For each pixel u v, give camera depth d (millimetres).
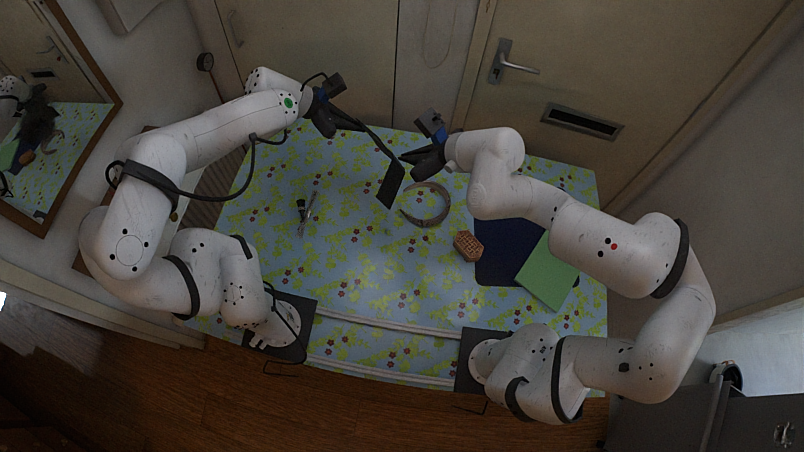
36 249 559
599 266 364
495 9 853
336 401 1418
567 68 966
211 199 382
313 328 875
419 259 982
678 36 720
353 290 931
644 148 1163
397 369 835
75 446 1037
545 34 882
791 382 1331
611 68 909
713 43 685
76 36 545
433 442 1339
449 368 839
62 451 933
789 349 1450
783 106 604
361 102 1308
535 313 914
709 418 720
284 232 1002
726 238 826
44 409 1157
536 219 566
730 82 753
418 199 1074
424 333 864
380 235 1012
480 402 1434
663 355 281
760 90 690
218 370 1436
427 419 1393
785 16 503
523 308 921
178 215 901
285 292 917
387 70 1145
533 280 947
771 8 515
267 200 1051
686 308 312
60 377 1266
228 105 490
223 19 1001
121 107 795
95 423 1189
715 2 584
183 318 478
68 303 661
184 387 1370
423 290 940
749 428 595
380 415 1396
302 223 1010
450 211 1058
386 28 988
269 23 1012
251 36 1067
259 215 1025
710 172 940
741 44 642
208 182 1248
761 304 624
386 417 1393
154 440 1211
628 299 1375
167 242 860
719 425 704
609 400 1409
